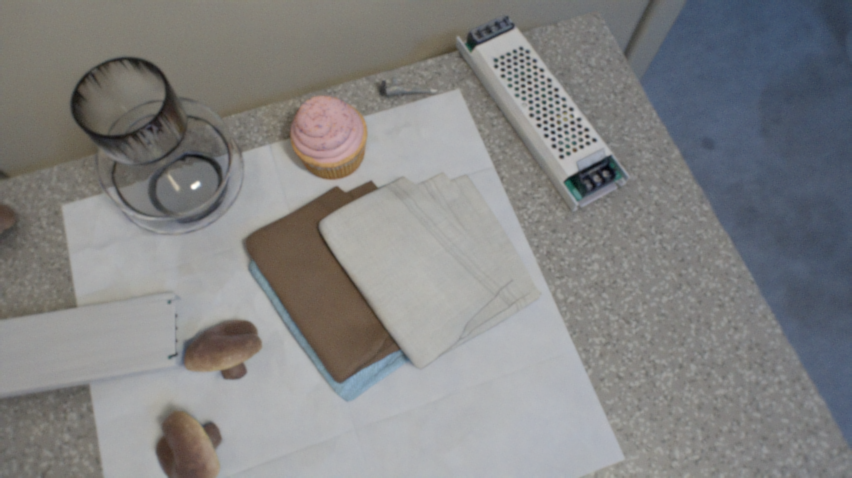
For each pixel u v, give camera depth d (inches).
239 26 20.35
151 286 18.82
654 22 28.92
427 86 21.62
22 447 17.09
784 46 66.64
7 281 18.85
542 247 19.43
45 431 17.25
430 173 20.35
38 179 20.14
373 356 17.10
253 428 17.33
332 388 17.75
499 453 17.15
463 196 19.84
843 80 65.08
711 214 19.91
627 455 17.17
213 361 16.26
